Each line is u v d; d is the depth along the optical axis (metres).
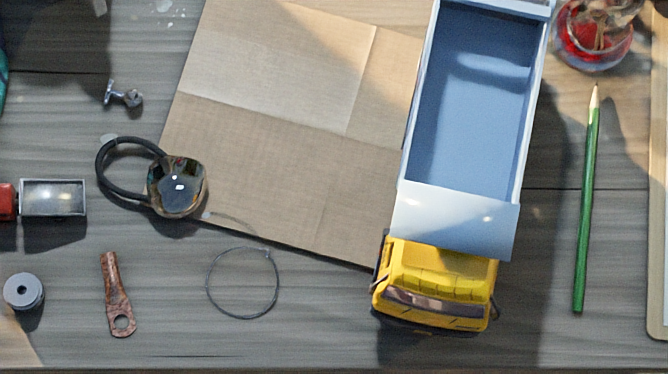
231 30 0.940
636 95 0.948
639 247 0.920
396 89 0.935
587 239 0.914
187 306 0.895
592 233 0.921
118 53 0.937
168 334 0.889
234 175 0.914
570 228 0.921
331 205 0.912
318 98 0.931
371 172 0.919
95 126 0.923
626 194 0.929
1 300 0.890
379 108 0.931
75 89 0.929
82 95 0.928
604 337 0.903
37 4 0.943
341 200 0.913
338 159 0.920
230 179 0.913
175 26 0.944
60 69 0.932
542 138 0.937
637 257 0.918
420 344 0.896
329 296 0.901
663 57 0.953
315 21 0.945
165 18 0.945
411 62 0.941
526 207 0.923
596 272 0.914
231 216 0.907
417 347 0.895
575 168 0.932
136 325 0.890
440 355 0.895
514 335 0.900
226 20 0.942
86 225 0.905
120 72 0.934
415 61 0.941
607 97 0.947
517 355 0.897
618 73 0.952
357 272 0.906
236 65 0.934
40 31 0.938
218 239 0.907
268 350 0.890
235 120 0.924
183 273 0.900
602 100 0.946
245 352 0.889
